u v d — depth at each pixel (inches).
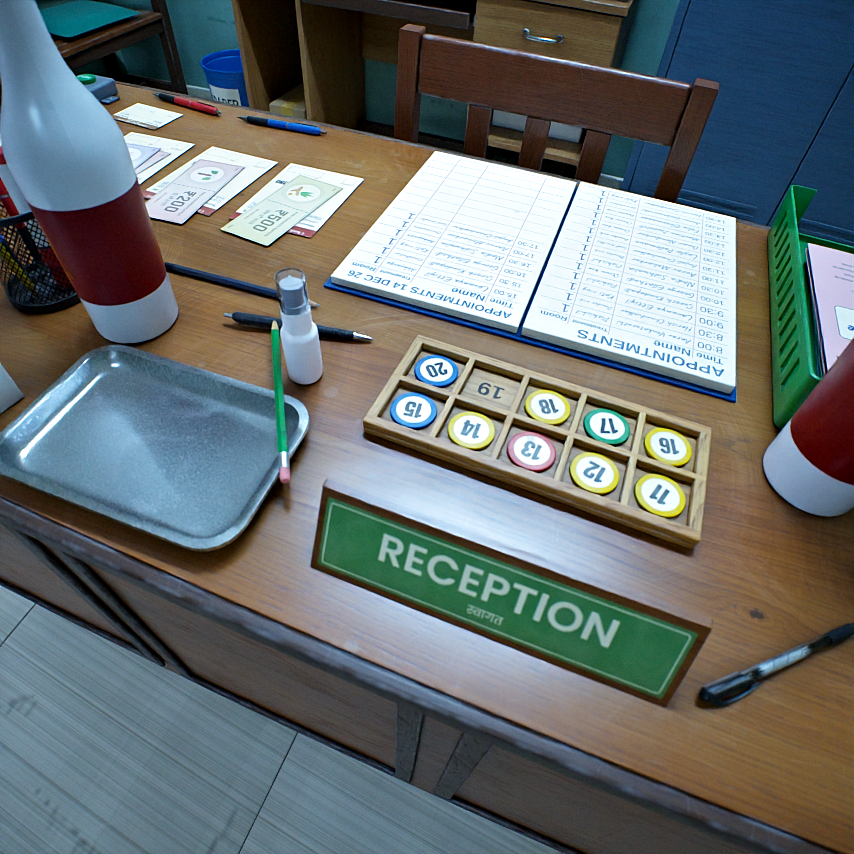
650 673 12.66
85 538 14.90
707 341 20.51
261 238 24.06
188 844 34.08
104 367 18.62
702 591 14.80
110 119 15.43
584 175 30.89
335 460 16.94
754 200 63.41
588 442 17.13
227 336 20.18
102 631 34.75
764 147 59.23
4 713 38.07
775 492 16.98
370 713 21.92
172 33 88.90
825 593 14.91
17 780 35.59
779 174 60.53
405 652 13.44
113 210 16.11
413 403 18.01
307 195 26.54
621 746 12.33
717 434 18.37
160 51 97.07
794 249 21.67
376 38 81.27
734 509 16.52
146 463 16.46
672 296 22.16
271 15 75.71
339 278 21.95
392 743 25.12
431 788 31.40
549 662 13.43
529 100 29.36
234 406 18.00
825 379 14.88
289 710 29.47
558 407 18.21
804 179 59.93
